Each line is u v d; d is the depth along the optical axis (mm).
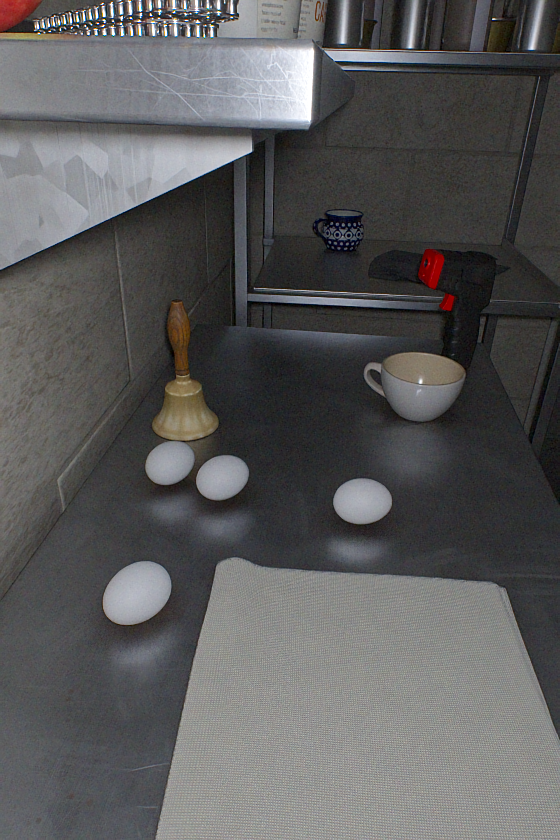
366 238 1576
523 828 337
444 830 335
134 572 448
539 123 1314
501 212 1503
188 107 166
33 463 543
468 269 816
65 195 250
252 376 860
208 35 201
